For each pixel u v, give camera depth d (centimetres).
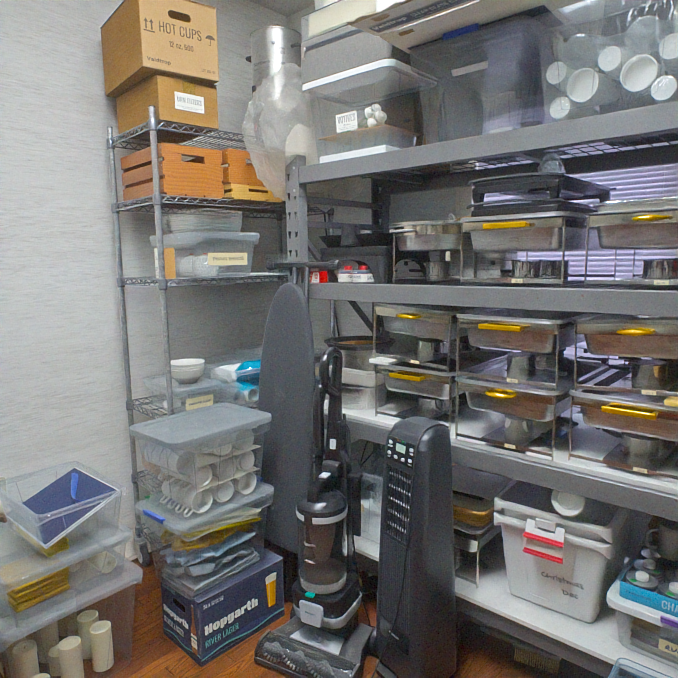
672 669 153.0
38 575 178.0
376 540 225.6
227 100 287.0
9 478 223.7
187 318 279.9
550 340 163.0
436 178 241.8
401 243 200.3
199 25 208.1
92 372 245.6
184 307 278.1
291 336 215.2
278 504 223.0
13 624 197.4
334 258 222.1
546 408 166.0
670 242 143.3
